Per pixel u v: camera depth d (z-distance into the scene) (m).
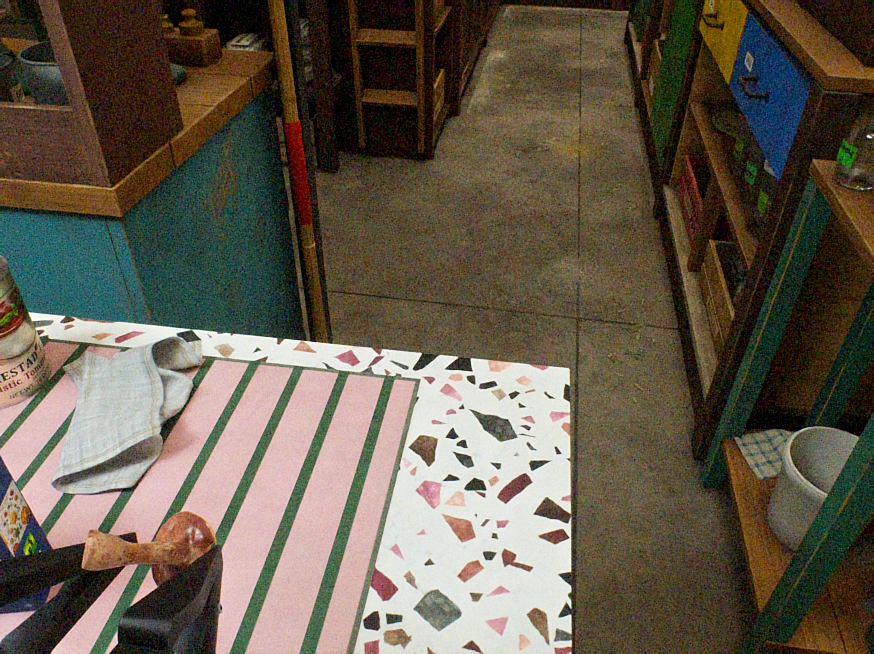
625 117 3.299
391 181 2.717
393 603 0.454
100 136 0.750
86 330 0.683
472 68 3.879
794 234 1.137
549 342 1.920
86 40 0.709
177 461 0.548
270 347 0.665
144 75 0.819
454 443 0.568
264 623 0.441
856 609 1.115
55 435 0.568
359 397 0.609
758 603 1.124
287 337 1.448
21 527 0.424
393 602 0.455
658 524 1.438
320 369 0.638
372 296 2.095
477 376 0.634
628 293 2.115
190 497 0.520
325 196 2.610
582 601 1.297
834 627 1.090
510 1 5.126
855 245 0.908
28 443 0.561
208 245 1.049
